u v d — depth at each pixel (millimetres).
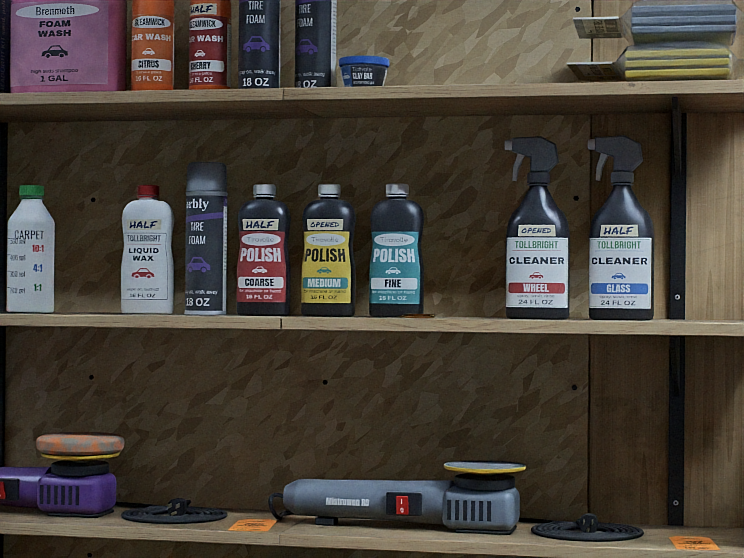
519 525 2512
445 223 2624
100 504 2551
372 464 2646
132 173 2737
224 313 2555
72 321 2479
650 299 2398
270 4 2510
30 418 2773
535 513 2589
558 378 2583
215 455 2703
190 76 2567
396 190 2485
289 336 2677
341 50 2662
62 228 2763
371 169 2650
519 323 2334
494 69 2608
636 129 2560
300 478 2672
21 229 2536
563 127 2584
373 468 2646
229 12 2574
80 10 2565
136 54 2548
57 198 2765
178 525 2479
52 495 2558
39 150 2773
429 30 2631
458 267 2619
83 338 2754
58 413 2762
